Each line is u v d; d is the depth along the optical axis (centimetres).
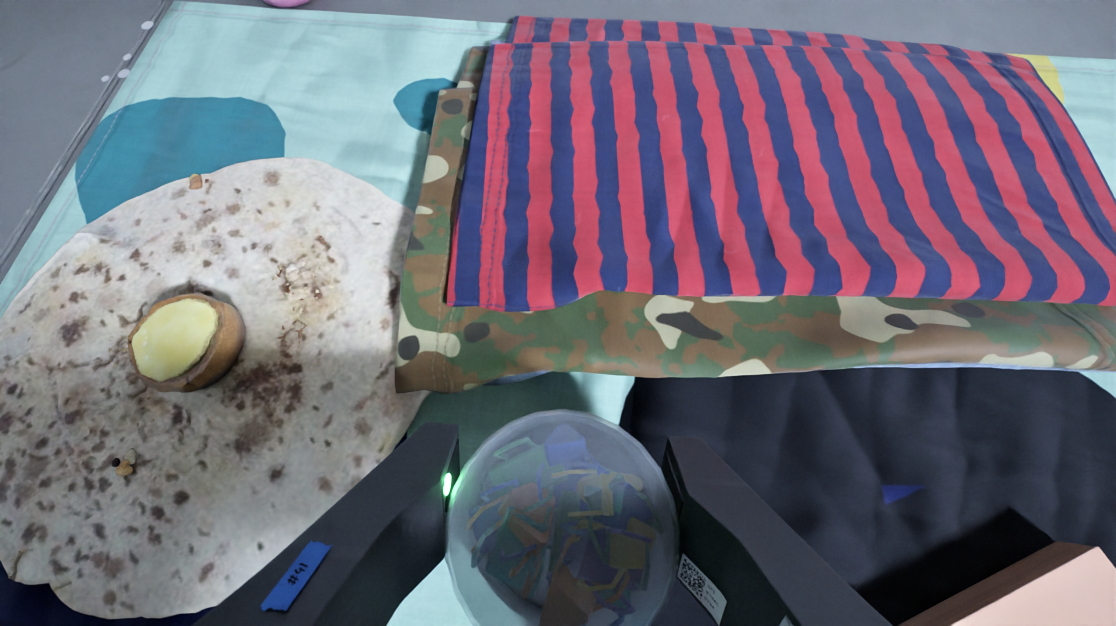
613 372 14.1
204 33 22.4
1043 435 14.4
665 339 14.5
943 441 14.4
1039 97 17.6
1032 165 16.1
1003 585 12.3
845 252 14.5
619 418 15.0
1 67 22.2
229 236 17.6
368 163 19.1
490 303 15.0
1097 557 12.1
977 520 13.6
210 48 22.0
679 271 14.6
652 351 14.3
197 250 17.4
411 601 13.3
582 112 17.7
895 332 13.5
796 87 17.8
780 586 7.6
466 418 15.2
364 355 15.6
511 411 15.2
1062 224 15.2
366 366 15.4
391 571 8.7
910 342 13.2
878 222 15.3
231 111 20.5
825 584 7.7
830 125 17.0
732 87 17.9
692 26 20.9
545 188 16.5
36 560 13.7
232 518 13.9
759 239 15.2
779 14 21.6
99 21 23.2
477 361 14.2
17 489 14.4
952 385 15.0
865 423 14.7
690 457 10.6
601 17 22.0
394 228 17.5
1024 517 13.6
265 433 14.8
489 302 15.0
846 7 21.6
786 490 14.1
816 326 14.4
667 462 11.1
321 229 17.5
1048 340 13.2
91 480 14.5
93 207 18.8
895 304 14.5
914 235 14.9
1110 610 11.7
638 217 15.8
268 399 15.3
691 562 9.7
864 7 21.6
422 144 19.4
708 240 15.3
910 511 13.7
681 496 9.9
